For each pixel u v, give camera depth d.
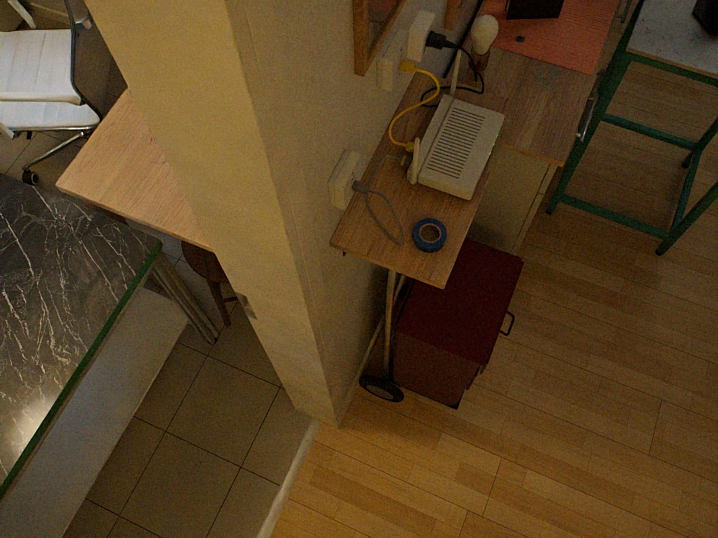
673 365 2.233
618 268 2.399
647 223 2.477
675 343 2.267
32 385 1.478
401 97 1.300
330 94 0.878
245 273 1.107
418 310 1.635
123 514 2.077
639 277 2.381
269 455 2.143
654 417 2.159
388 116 1.253
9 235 1.652
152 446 2.168
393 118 1.281
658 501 2.045
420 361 1.769
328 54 0.814
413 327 1.616
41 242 1.640
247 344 2.314
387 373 2.065
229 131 0.693
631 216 2.493
